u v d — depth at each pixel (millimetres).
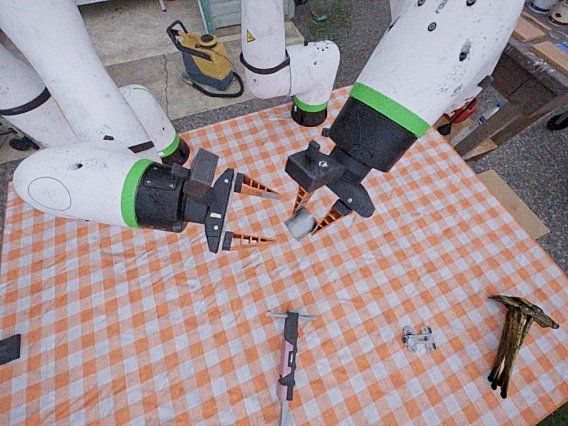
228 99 1943
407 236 651
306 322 551
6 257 600
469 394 498
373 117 215
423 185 725
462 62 177
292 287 585
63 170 236
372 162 236
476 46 170
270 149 772
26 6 260
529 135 1851
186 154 735
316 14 2554
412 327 552
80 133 326
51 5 274
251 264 607
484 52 175
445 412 483
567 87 877
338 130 245
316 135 803
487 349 535
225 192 315
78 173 239
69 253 608
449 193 715
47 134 476
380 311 565
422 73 184
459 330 551
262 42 508
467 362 523
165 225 277
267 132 804
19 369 497
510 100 1080
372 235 650
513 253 637
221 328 542
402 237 649
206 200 272
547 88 947
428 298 581
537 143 1817
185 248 621
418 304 574
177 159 708
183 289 577
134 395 484
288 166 219
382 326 551
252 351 523
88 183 241
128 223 271
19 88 405
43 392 482
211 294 573
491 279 605
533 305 531
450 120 1607
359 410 482
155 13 2490
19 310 547
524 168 1707
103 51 2187
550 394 500
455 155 780
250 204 683
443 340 541
